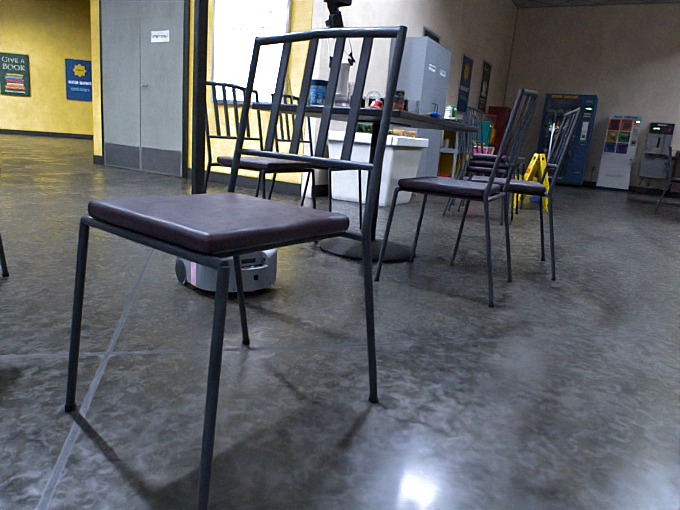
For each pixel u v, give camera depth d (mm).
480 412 1168
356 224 3556
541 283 2371
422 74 5582
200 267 1790
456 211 4712
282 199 4536
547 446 1052
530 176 5768
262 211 969
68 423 992
